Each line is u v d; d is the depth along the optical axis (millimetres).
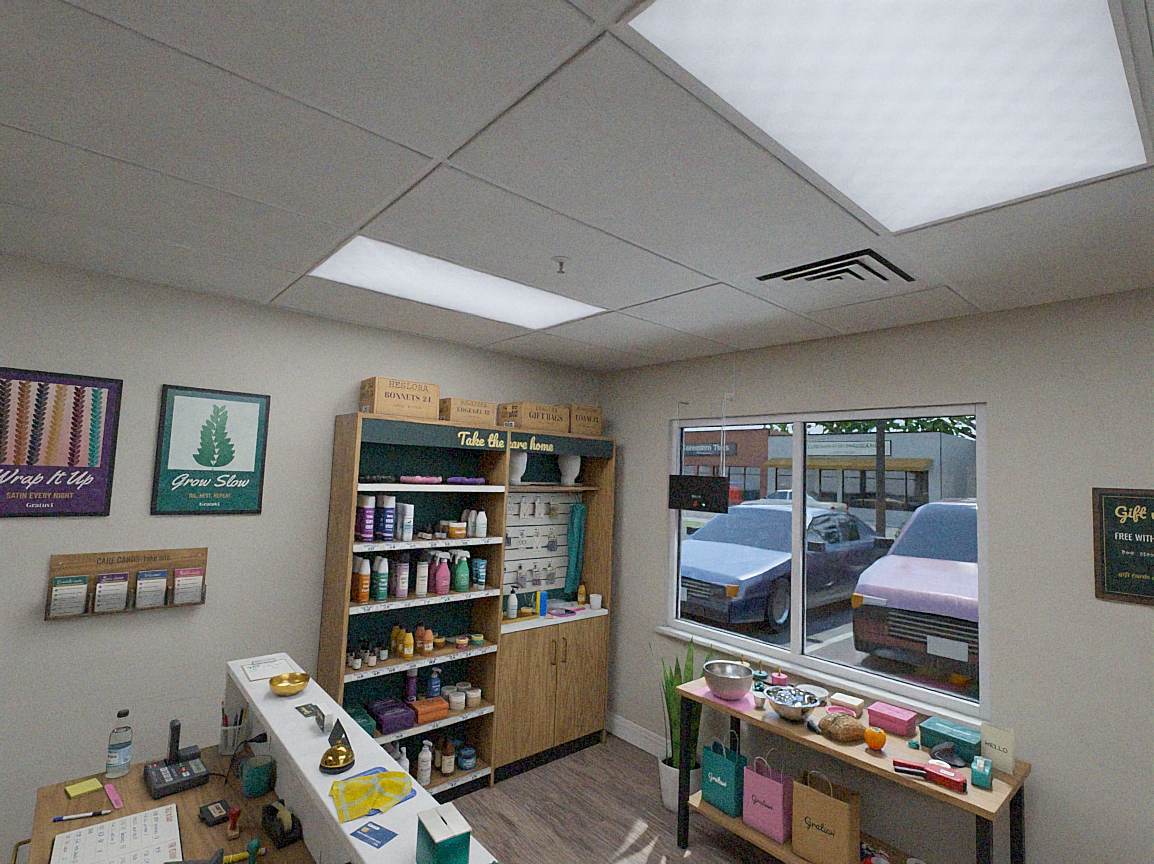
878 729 2288
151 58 1110
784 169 1418
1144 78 1068
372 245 2017
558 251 2002
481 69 1105
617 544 4113
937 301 2382
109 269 2389
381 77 1139
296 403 2952
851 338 2962
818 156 1357
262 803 1774
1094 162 1337
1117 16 924
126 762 1902
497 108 1232
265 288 2568
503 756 3304
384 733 2871
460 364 3594
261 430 2825
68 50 1097
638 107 1201
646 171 1452
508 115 1245
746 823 2636
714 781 2778
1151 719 2043
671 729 3204
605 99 1179
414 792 1338
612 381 4289
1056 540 2280
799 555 3114
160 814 1681
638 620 3904
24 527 2272
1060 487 2284
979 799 1939
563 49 1052
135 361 2520
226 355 2751
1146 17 932
